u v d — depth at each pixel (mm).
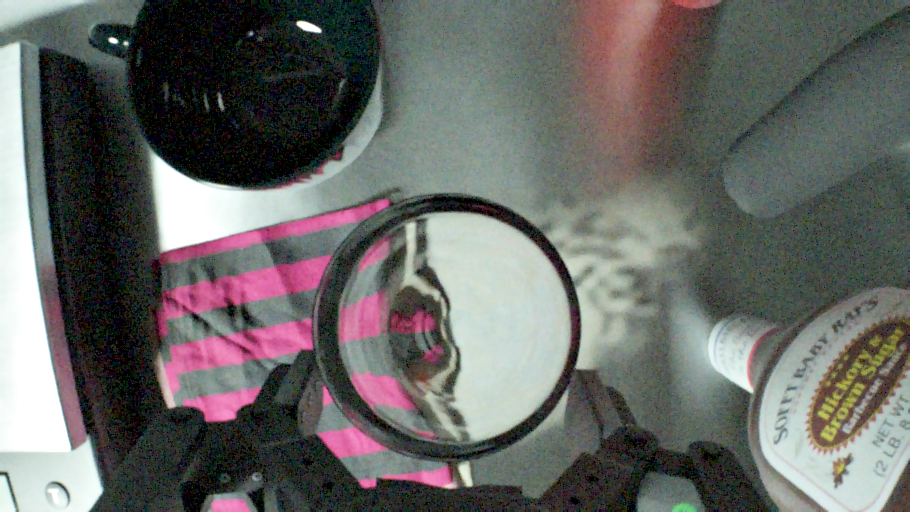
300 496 110
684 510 143
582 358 366
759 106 357
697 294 364
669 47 354
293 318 346
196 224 359
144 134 264
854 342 218
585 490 120
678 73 355
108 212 358
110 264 360
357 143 294
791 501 208
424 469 348
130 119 355
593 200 360
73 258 318
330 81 347
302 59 346
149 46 274
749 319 340
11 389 290
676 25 353
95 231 345
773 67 355
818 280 364
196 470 138
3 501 315
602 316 365
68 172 319
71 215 319
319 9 333
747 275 364
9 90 279
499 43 353
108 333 346
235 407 349
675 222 361
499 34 353
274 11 335
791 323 366
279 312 347
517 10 352
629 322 365
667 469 145
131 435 354
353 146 291
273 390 167
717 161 359
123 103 354
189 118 321
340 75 346
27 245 285
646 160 359
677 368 367
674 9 352
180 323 350
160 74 291
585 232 361
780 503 219
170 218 359
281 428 141
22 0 348
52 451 293
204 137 328
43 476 315
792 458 215
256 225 360
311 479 116
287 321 346
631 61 355
